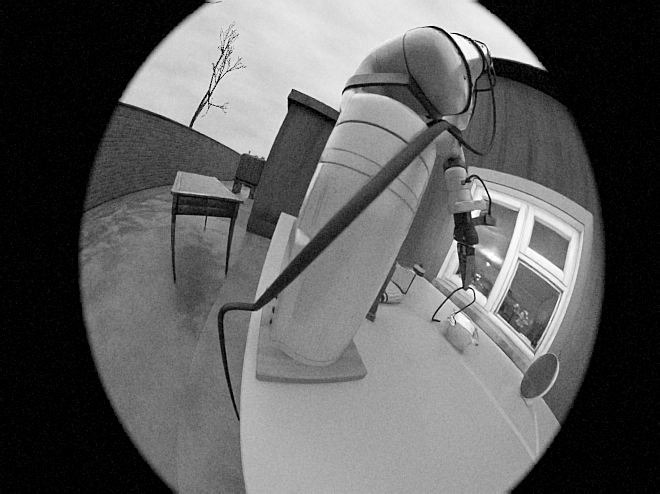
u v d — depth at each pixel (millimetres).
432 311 459
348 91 87
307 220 98
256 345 120
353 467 55
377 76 74
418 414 112
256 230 2627
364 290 103
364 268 95
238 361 749
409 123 67
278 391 94
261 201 2475
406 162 54
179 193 609
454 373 195
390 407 117
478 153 144
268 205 2552
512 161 575
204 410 352
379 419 101
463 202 252
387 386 142
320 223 91
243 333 956
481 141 858
